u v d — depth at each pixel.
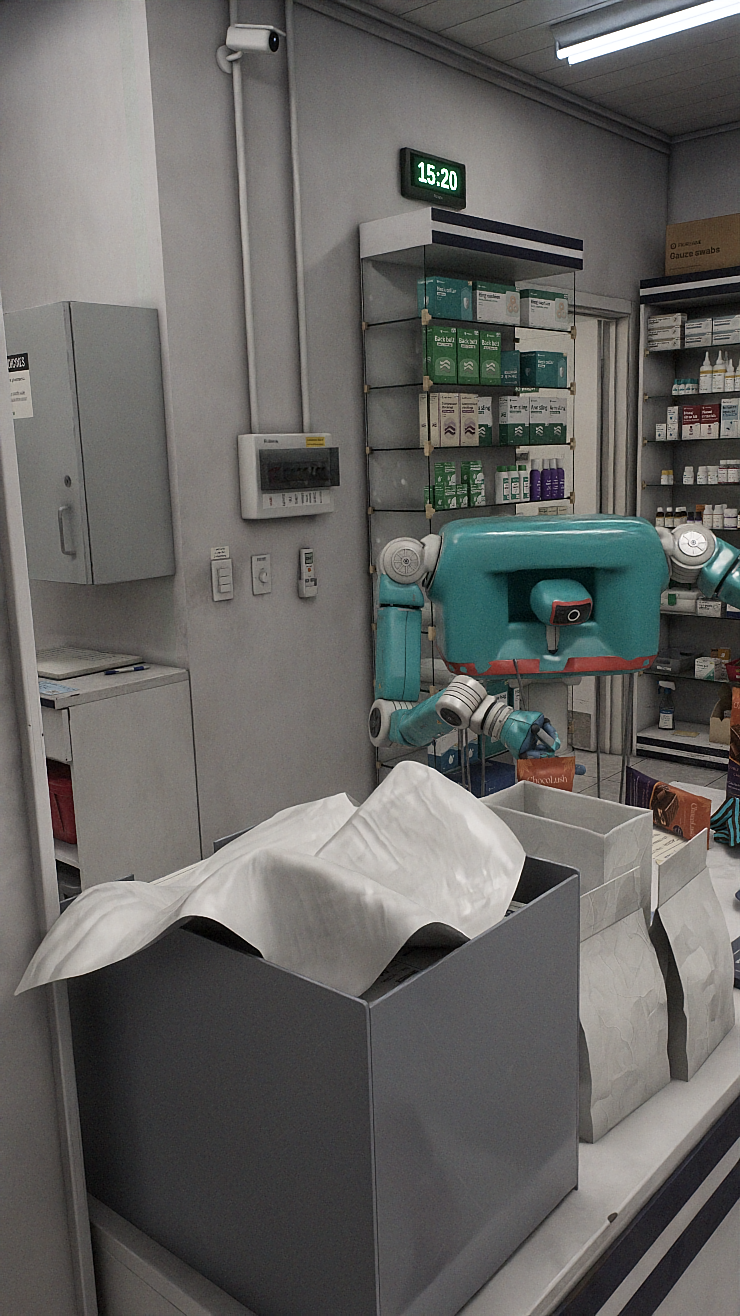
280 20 3.091
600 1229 0.805
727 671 4.836
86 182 3.032
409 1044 0.647
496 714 1.707
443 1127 0.686
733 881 1.431
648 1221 0.857
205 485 3.062
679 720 5.345
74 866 2.936
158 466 2.973
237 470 3.147
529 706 2.113
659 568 1.988
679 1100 0.959
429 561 2.010
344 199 3.364
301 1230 0.686
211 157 2.956
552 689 2.094
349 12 3.295
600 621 2.026
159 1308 0.783
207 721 3.162
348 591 3.573
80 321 2.740
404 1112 0.651
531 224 4.150
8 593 0.717
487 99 3.859
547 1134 0.798
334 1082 0.639
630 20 3.397
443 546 1.998
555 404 3.840
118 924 0.716
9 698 0.730
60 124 3.067
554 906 0.770
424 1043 0.660
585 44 3.499
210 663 3.147
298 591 3.391
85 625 3.418
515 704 3.873
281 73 3.114
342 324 3.416
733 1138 0.987
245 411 3.147
